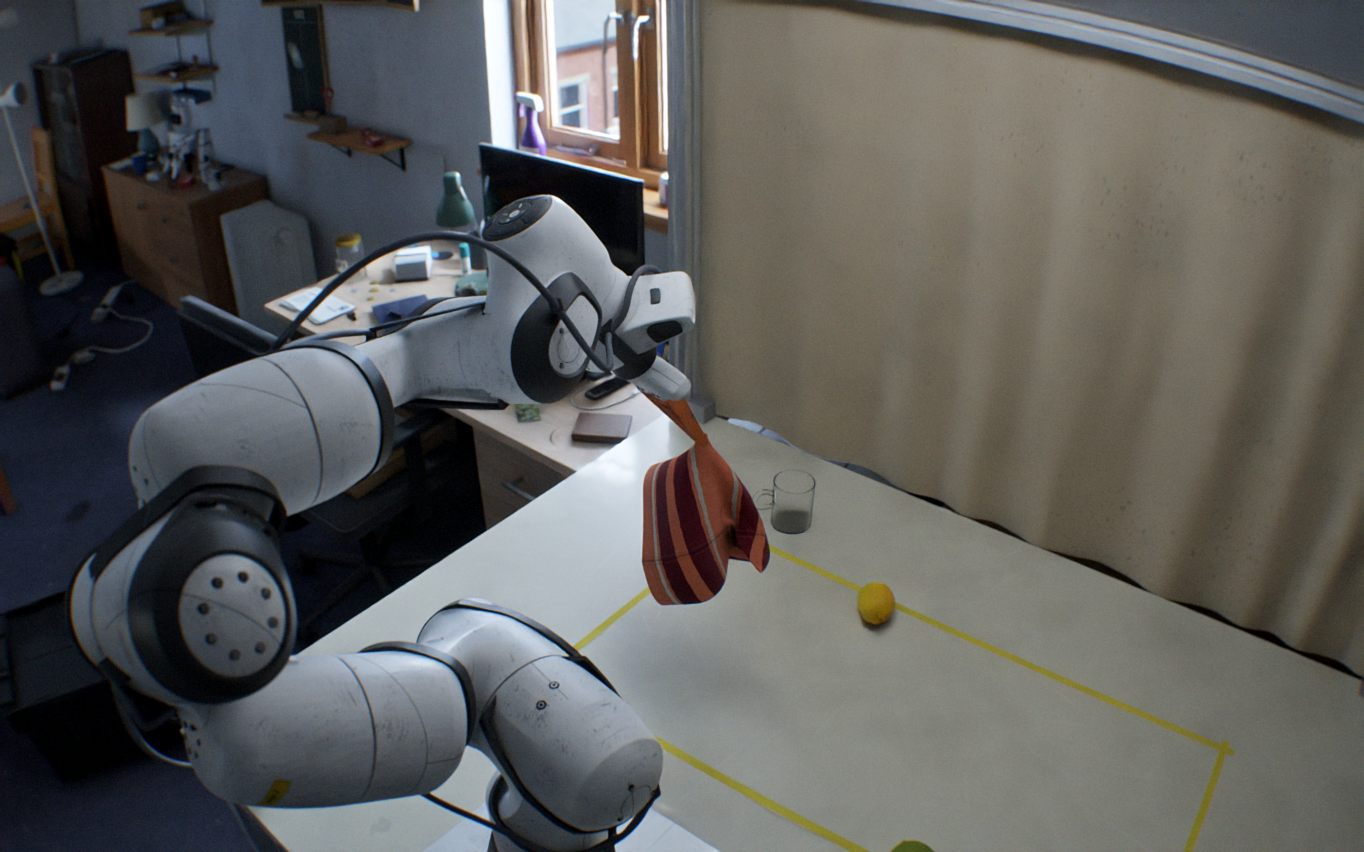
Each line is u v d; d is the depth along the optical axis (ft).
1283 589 3.835
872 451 5.320
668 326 2.920
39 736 6.197
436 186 10.056
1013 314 4.340
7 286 11.551
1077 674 3.922
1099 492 4.400
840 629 4.305
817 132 4.636
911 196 4.472
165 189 12.531
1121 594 4.344
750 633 4.314
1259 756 3.322
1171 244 3.674
